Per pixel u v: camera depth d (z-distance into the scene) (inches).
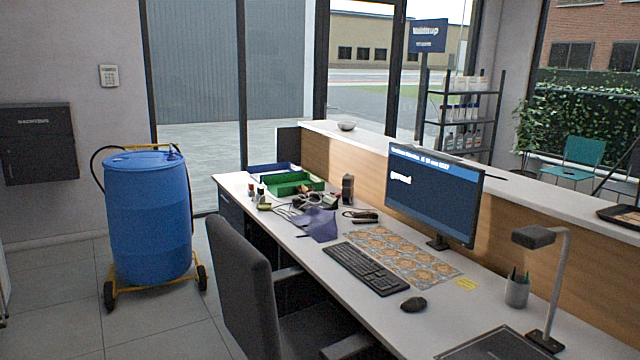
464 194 64.06
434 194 69.69
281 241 77.20
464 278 66.35
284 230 81.81
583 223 55.84
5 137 112.43
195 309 104.38
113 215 102.21
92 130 132.42
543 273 62.24
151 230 102.75
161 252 105.36
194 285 114.94
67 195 133.72
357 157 101.45
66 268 121.22
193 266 124.95
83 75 127.16
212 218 56.17
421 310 57.61
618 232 52.23
